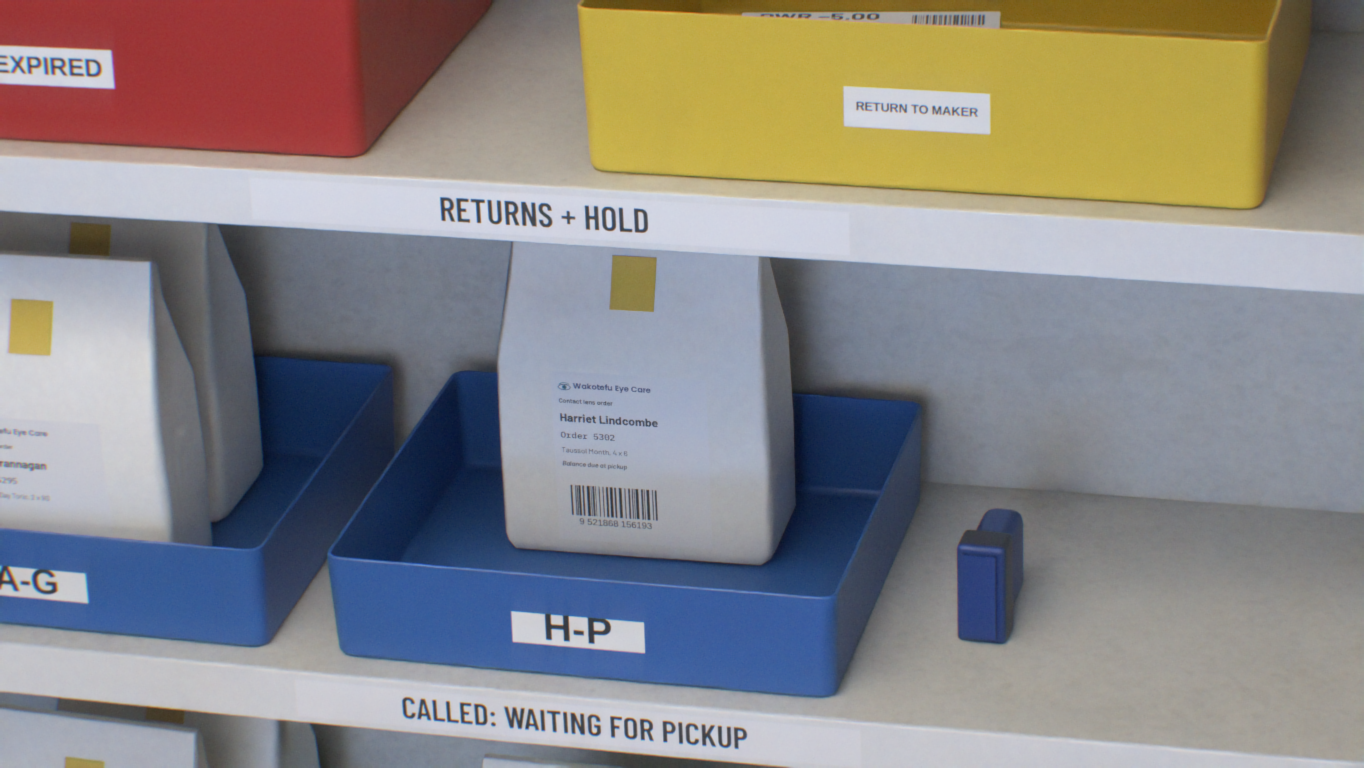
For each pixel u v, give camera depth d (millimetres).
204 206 1983
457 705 2069
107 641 2122
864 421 2227
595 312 2139
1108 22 2095
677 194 1919
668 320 2131
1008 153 1889
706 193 1918
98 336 2105
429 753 2419
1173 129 1864
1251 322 2174
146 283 2097
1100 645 2079
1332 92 2012
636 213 1928
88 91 1993
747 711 2031
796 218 1908
